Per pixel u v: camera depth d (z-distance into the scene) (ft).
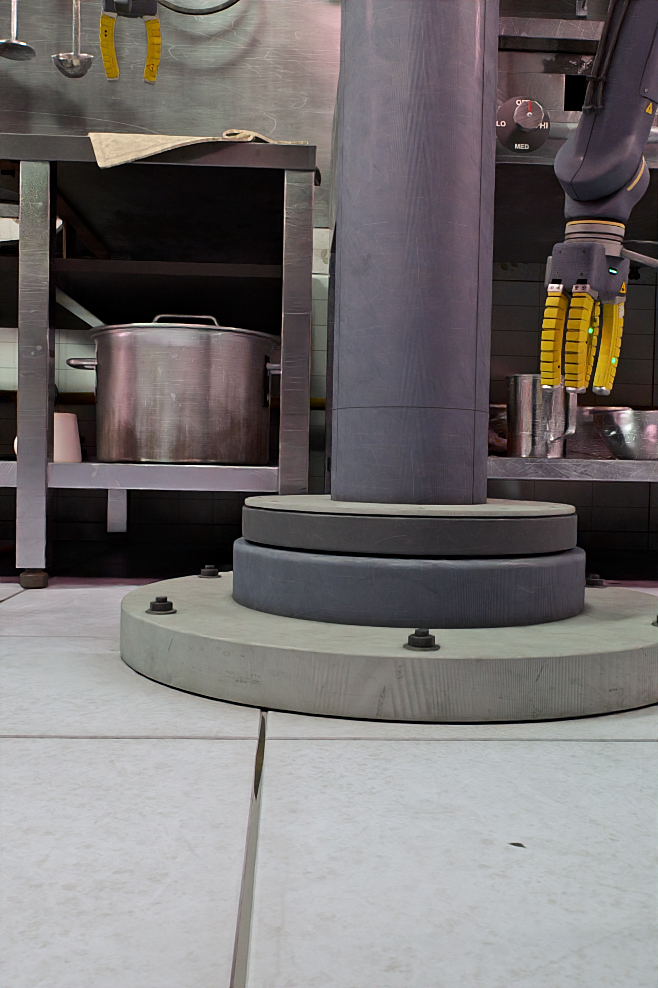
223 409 4.308
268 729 2.007
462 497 2.742
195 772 1.723
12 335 6.409
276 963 1.072
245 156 4.016
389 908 1.210
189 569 4.891
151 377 4.236
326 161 6.470
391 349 2.695
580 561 2.687
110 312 5.410
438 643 2.204
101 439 4.429
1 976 1.033
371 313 2.719
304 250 4.061
